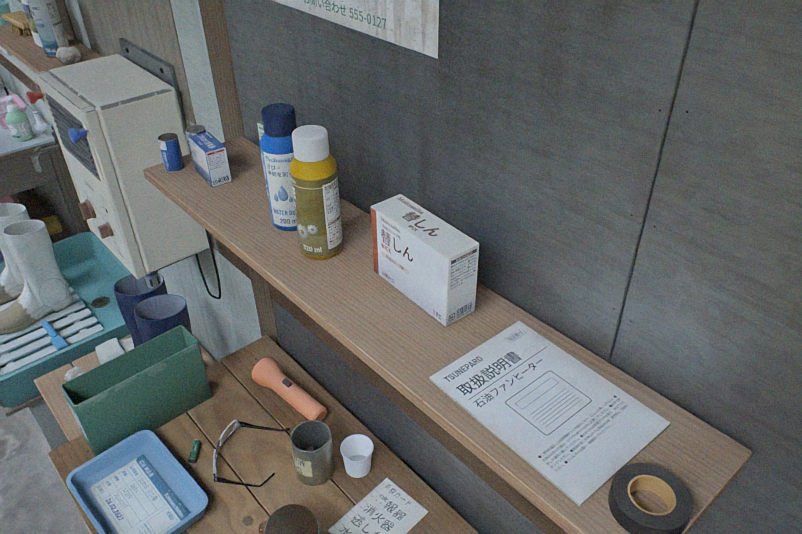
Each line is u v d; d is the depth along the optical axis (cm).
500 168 76.7
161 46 137.7
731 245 58.6
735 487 69.5
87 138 133.2
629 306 70.4
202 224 102.6
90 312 234.3
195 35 124.0
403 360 76.2
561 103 66.3
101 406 122.4
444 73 76.8
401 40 80.0
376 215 83.5
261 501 120.6
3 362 214.6
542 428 67.4
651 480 60.9
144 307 171.3
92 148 133.7
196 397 137.9
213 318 191.4
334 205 88.5
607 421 68.1
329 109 99.3
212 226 99.8
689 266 62.7
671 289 65.4
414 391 72.3
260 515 118.2
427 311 82.5
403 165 90.8
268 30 103.3
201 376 136.3
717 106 54.5
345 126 97.8
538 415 68.8
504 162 75.8
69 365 203.1
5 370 211.5
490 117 74.6
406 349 77.6
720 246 59.4
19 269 235.5
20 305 225.7
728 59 52.3
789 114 50.5
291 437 119.7
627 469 61.4
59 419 185.8
